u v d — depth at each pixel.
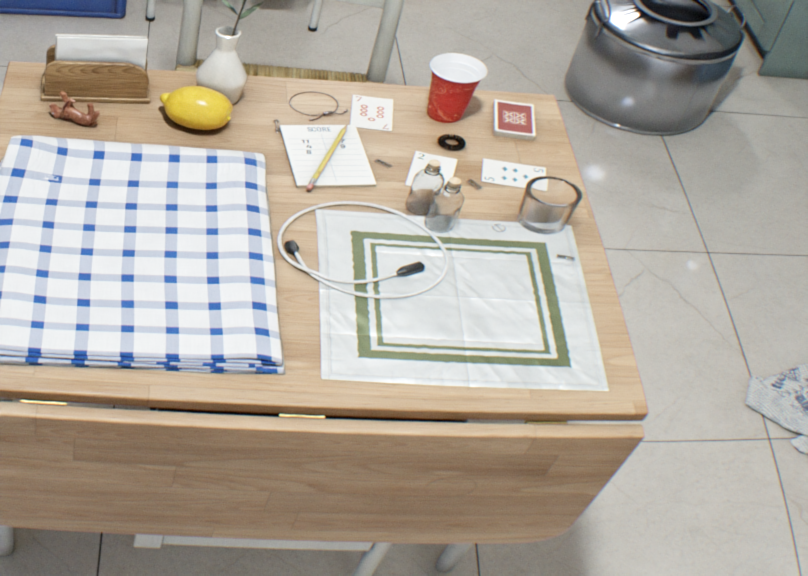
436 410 1.469
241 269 1.633
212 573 2.033
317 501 1.597
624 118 3.060
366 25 3.430
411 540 1.677
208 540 1.805
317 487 1.568
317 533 1.667
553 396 1.486
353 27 3.418
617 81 3.010
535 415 1.470
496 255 1.691
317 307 1.604
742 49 3.434
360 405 1.472
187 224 1.707
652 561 2.040
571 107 3.162
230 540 1.802
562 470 1.523
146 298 1.591
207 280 1.620
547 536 1.666
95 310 1.570
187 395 1.478
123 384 1.489
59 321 1.549
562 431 1.468
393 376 1.509
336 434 1.470
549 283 1.648
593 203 2.857
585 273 1.667
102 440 1.503
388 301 1.615
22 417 1.474
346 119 1.928
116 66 1.888
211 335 1.537
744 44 3.456
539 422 1.479
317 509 1.613
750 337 2.507
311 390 1.489
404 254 1.688
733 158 3.015
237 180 1.770
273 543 1.805
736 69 3.347
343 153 1.852
